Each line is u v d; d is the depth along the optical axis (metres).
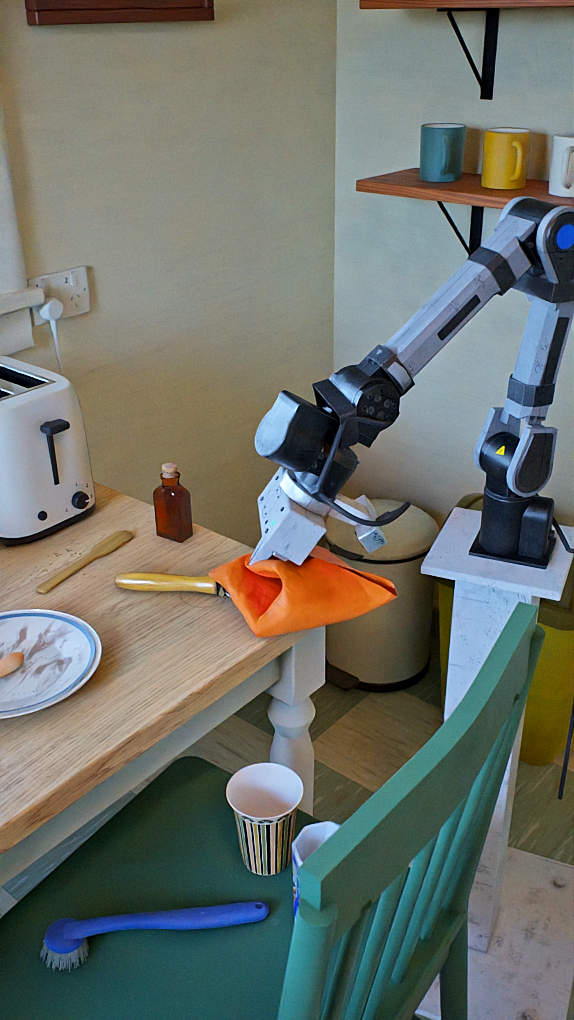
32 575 1.193
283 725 1.216
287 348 2.078
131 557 1.229
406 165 1.912
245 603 1.082
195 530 1.290
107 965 1.026
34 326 1.555
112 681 1.003
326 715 2.076
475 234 1.863
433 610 2.294
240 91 1.751
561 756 1.954
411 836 0.695
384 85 1.878
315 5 1.834
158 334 1.772
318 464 1.047
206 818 1.211
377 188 1.742
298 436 1.015
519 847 1.745
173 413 1.864
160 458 1.873
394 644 2.083
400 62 1.838
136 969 1.022
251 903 1.078
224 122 1.743
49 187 1.499
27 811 0.844
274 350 2.046
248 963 1.026
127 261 1.664
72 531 1.292
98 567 1.208
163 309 1.763
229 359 1.944
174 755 1.056
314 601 1.075
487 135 1.631
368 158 1.963
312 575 1.101
